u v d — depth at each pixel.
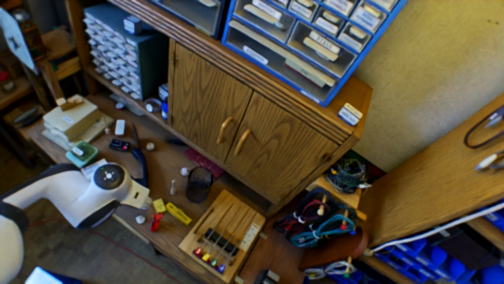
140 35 0.720
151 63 0.812
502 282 0.611
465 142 0.499
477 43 0.488
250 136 0.678
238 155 0.770
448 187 0.511
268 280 0.776
